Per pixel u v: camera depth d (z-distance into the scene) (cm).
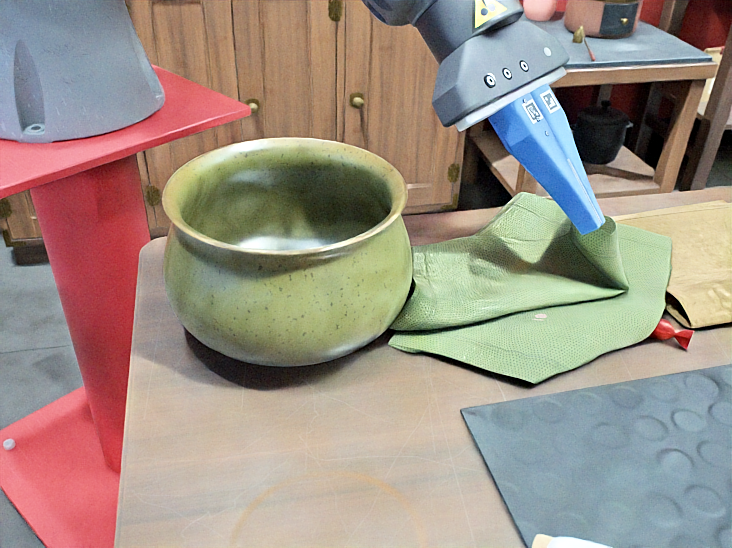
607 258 44.9
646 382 40.7
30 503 116.6
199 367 41.2
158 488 34.1
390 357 42.3
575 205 43.1
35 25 76.3
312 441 36.8
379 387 40.2
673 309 46.6
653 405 39.2
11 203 163.0
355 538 32.1
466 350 41.9
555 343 41.6
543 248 51.4
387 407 38.9
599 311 44.0
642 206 58.5
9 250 180.6
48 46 77.5
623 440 37.0
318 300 36.4
